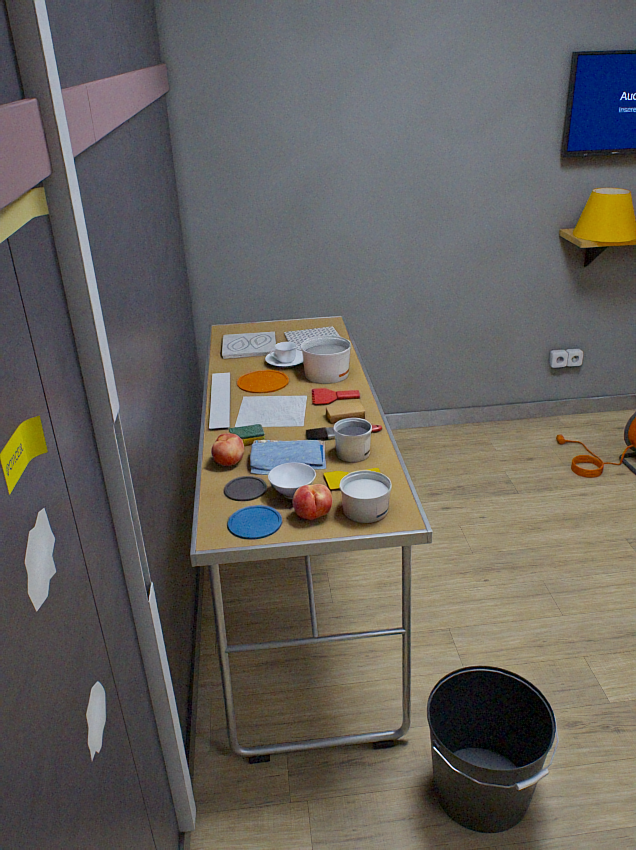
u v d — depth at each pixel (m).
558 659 2.330
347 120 3.017
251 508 1.754
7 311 0.835
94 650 1.099
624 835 1.808
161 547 1.846
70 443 1.062
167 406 2.192
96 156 1.420
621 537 2.881
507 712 1.961
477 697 1.974
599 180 3.258
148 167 2.196
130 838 1.228
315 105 2.975
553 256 3.405
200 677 2.313
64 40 1.223
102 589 1.183
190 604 2.358
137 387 1.683
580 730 2.089
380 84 2.966
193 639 2.328
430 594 2.624
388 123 3.041
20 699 0.774
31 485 0.870
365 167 3.116
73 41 1.292
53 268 1.046
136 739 1.347
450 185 3.193
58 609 0.936
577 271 3.455
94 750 1.049
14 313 0.859
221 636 1.826
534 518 3.015
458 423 3.767
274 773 1.999
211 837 1.841
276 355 2.582
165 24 2.776
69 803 0.911
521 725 1.937
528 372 3.685
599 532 2.915
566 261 3.424
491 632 2.447
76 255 1.076
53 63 0.991
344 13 2.828
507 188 3.228
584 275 3.468
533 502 3.118
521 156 3.168
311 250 3.260
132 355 1.651
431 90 2.999
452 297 3.445
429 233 3.285
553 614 2.512
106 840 1.072
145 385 1.803
